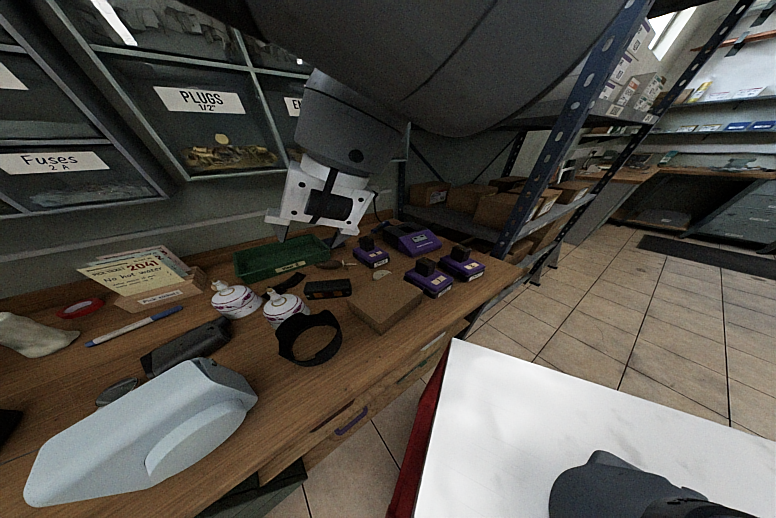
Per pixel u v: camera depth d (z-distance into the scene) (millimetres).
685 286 1493
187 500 199
